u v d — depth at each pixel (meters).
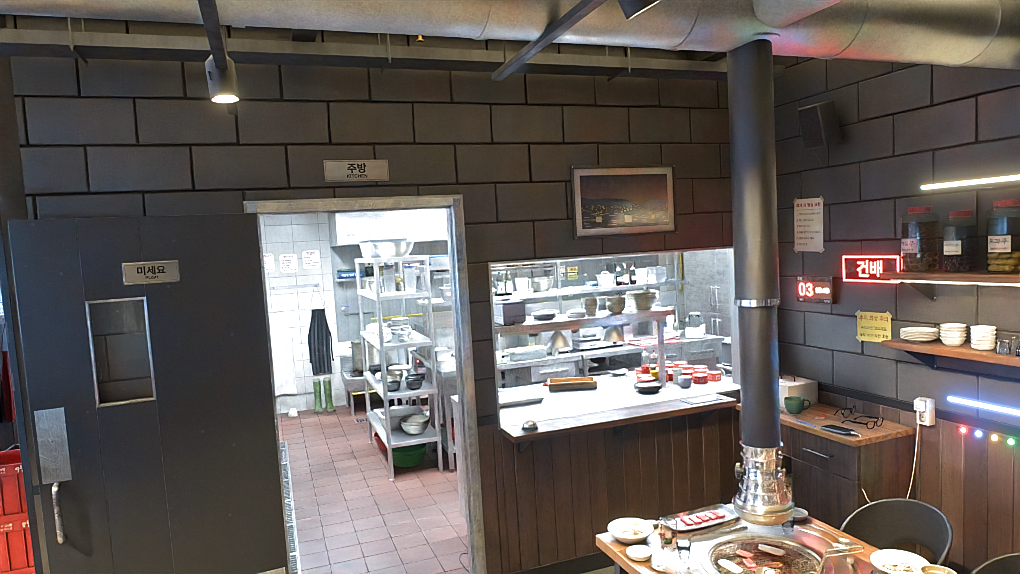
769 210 2.049
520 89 3.399
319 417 7.579
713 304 7.815
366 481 5.369
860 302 3.435
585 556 3.674
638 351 5.979
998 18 2.265
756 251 2.058
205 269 2.858
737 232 2.095
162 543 2.833
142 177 2.823
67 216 2.734
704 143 3.811
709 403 3.684
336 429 7.019
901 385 3.246
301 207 3.054
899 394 3.260
